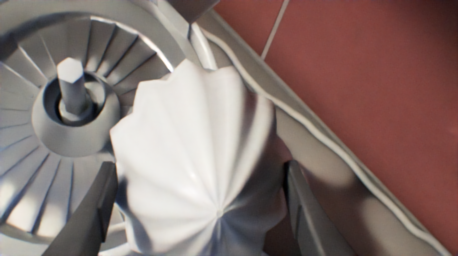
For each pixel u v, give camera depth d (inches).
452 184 15.21
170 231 4.92
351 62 15.52
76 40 10.36
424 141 15.07
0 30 9.81
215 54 18.77
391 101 15.17
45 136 8.90
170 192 4.79
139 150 5.28
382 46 14.22
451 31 12.30
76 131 8.74
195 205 4.61
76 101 8.67
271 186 5.17
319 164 17.65
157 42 10.75
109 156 9.28
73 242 4.18
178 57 10.41
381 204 17.55
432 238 17.12
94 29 10.64
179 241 4.85
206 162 4.74
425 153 15.33
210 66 9.73
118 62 10.36
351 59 15.44
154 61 10.67
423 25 12.81
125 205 5.39
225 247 4.85
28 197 8.54
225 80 5.93
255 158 5.03
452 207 15.77
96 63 10.14
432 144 14.90
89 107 9.28
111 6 10.65
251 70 18.88
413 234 17.22
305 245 4.72
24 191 8.57
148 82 6.29
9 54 9.78
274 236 15.82
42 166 8.84
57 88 9.33
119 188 5.66
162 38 10.61
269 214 5.27
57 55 10.04
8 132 8.98
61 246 4.13
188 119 5.17
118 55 10.38
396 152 16.29
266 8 17.15
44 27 10.32
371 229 16.94
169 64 10.70
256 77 18.78
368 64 15.02
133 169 5.30
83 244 4.21
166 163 4.95
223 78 6.00
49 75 9.74
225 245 4.82
